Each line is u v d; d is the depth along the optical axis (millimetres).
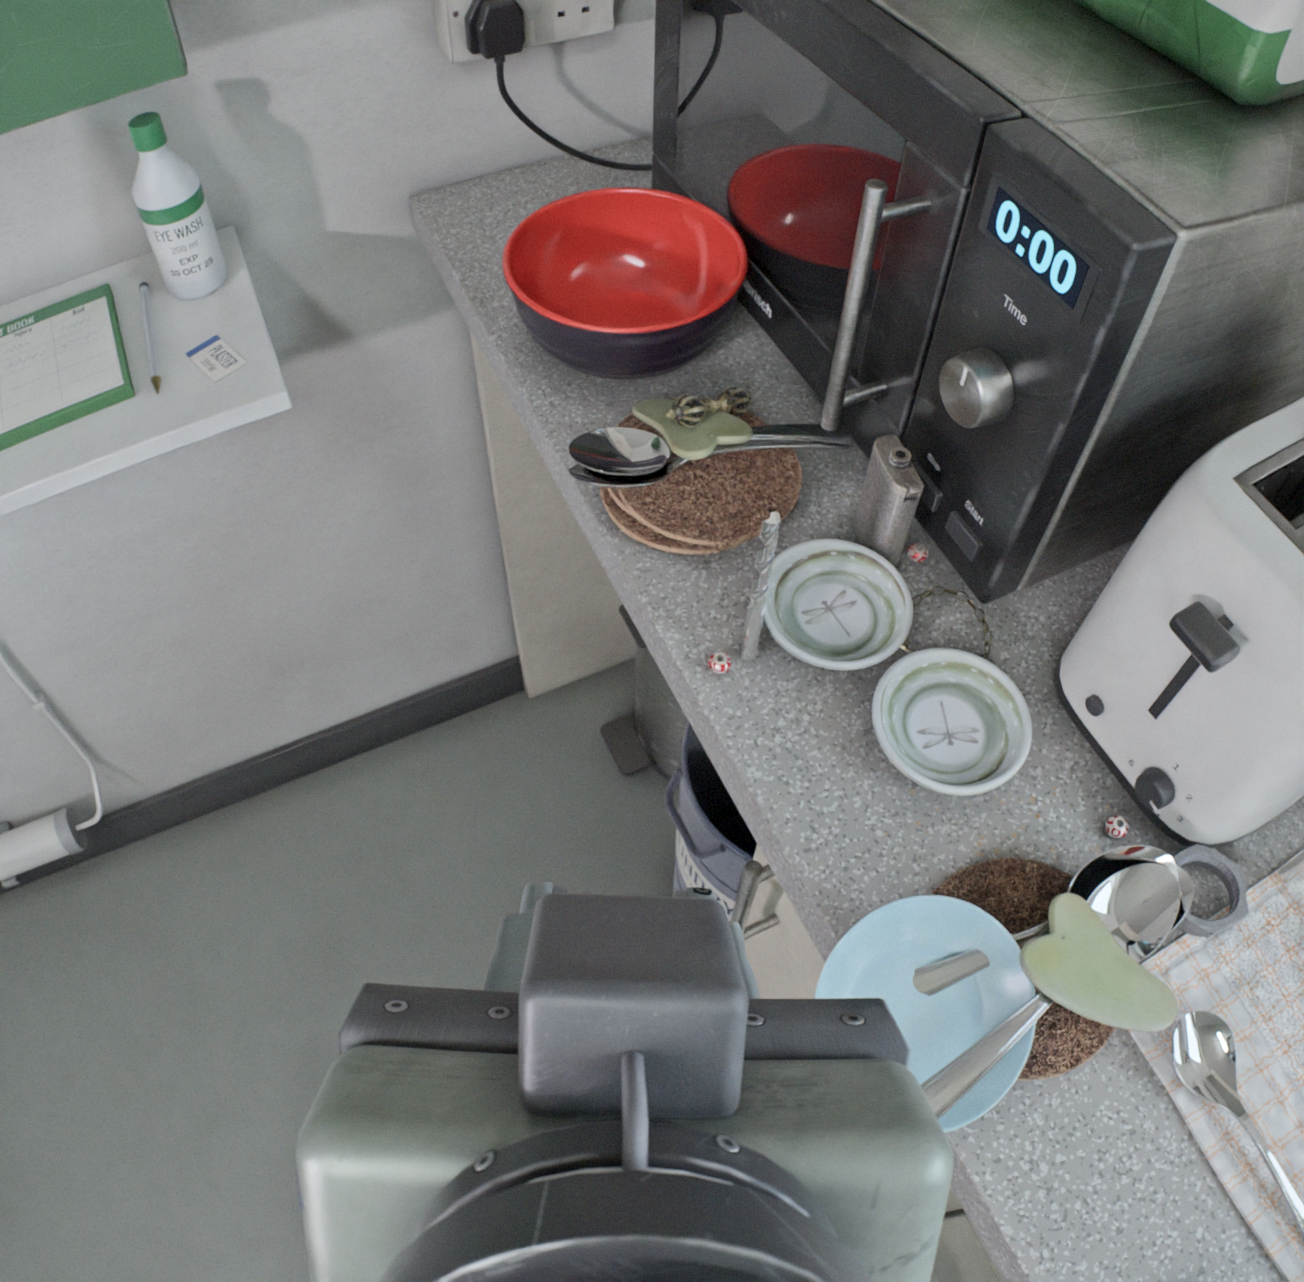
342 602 1325
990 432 567
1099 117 478
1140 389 512
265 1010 1369
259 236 879
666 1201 107
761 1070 153
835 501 706
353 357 1037
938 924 501
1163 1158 466
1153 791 538
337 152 850
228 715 1393
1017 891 545
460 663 1553
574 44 867
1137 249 416
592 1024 136
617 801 1568
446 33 773
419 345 1064
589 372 740
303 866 1493
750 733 605
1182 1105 478
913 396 631
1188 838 550
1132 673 537
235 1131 1271
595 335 693
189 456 1032
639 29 882
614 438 688
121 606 1144
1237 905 525
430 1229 112
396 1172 129
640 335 691
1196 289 460
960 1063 468
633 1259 106
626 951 148
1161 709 522
